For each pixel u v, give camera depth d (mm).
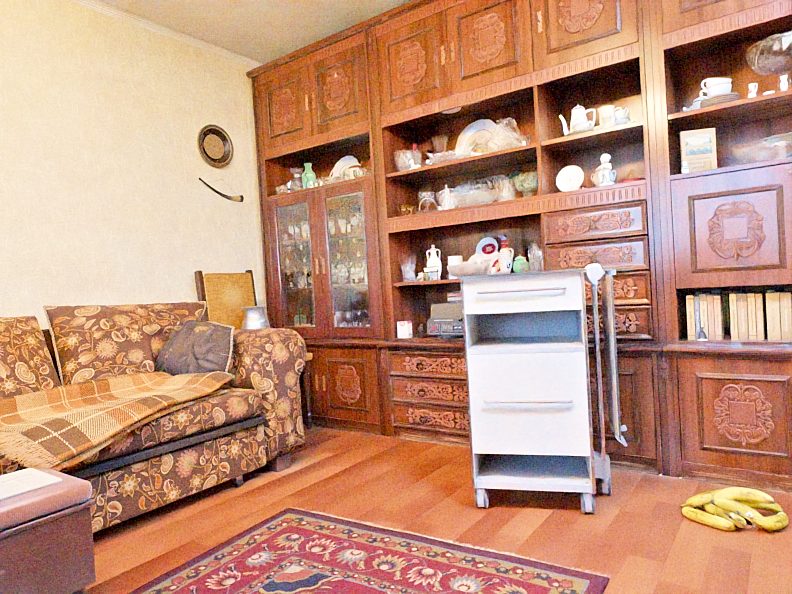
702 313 2258
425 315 3390
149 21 3169
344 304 3796
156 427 2060
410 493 2242
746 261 2107
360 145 3641
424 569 1623
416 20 2922
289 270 3823
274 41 3527
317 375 3400
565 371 1923
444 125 3260
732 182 2121
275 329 2649
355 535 1873
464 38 2763
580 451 1918
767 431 2036
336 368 3303
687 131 2271
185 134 3362
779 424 2019
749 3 2060
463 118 3183
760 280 2084
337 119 3284
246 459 2422
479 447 2014
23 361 2213
